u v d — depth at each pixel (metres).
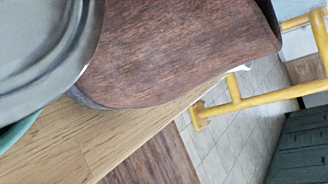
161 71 0.196
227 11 0.154
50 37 0.128
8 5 0.116
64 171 0.234
